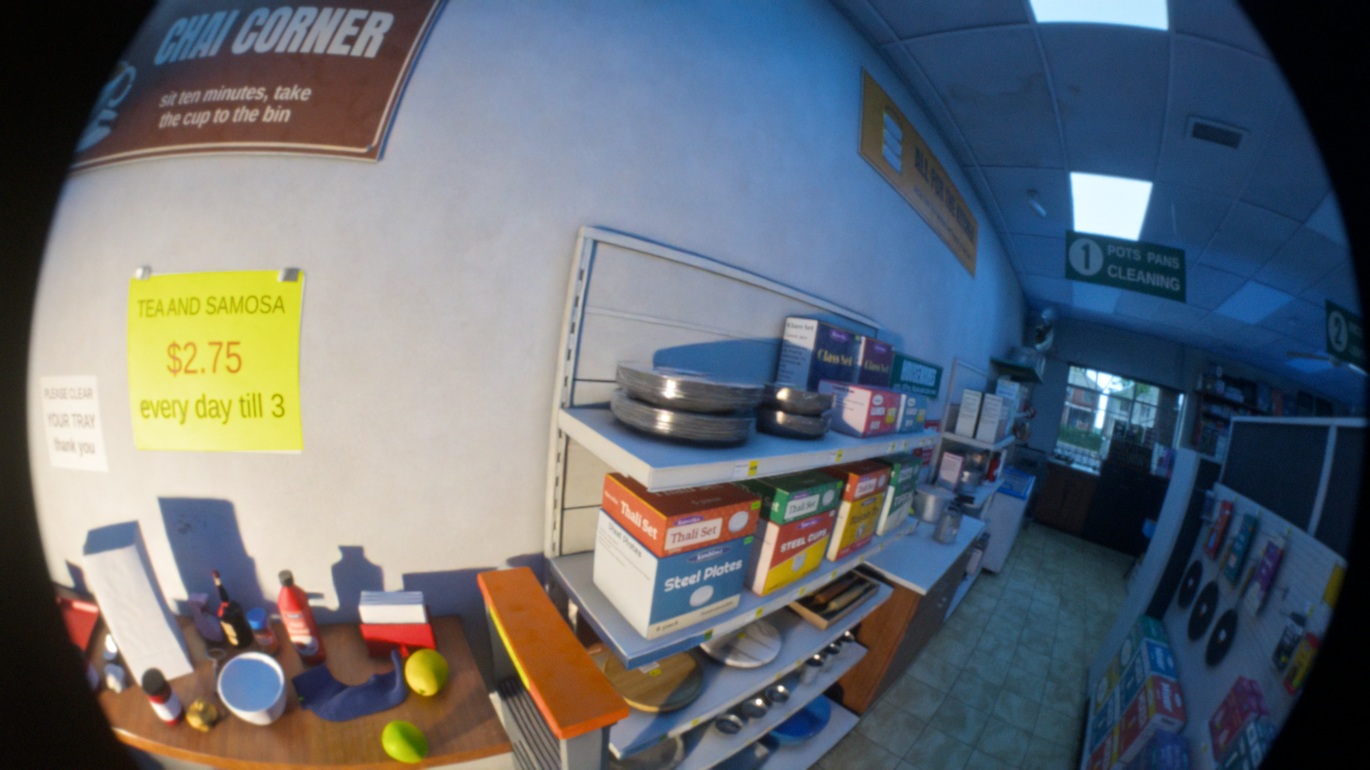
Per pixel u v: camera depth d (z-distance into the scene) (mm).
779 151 1036
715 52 825
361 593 532
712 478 607
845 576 1484
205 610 298
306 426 492
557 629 607
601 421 731
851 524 1011
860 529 1060
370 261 519
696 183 894
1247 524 479
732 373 1064
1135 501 3309
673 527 610
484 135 583
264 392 427
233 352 374
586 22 614
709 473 601
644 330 874
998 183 2051
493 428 730
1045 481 4111
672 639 643
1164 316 2581
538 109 628
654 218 850
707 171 905
